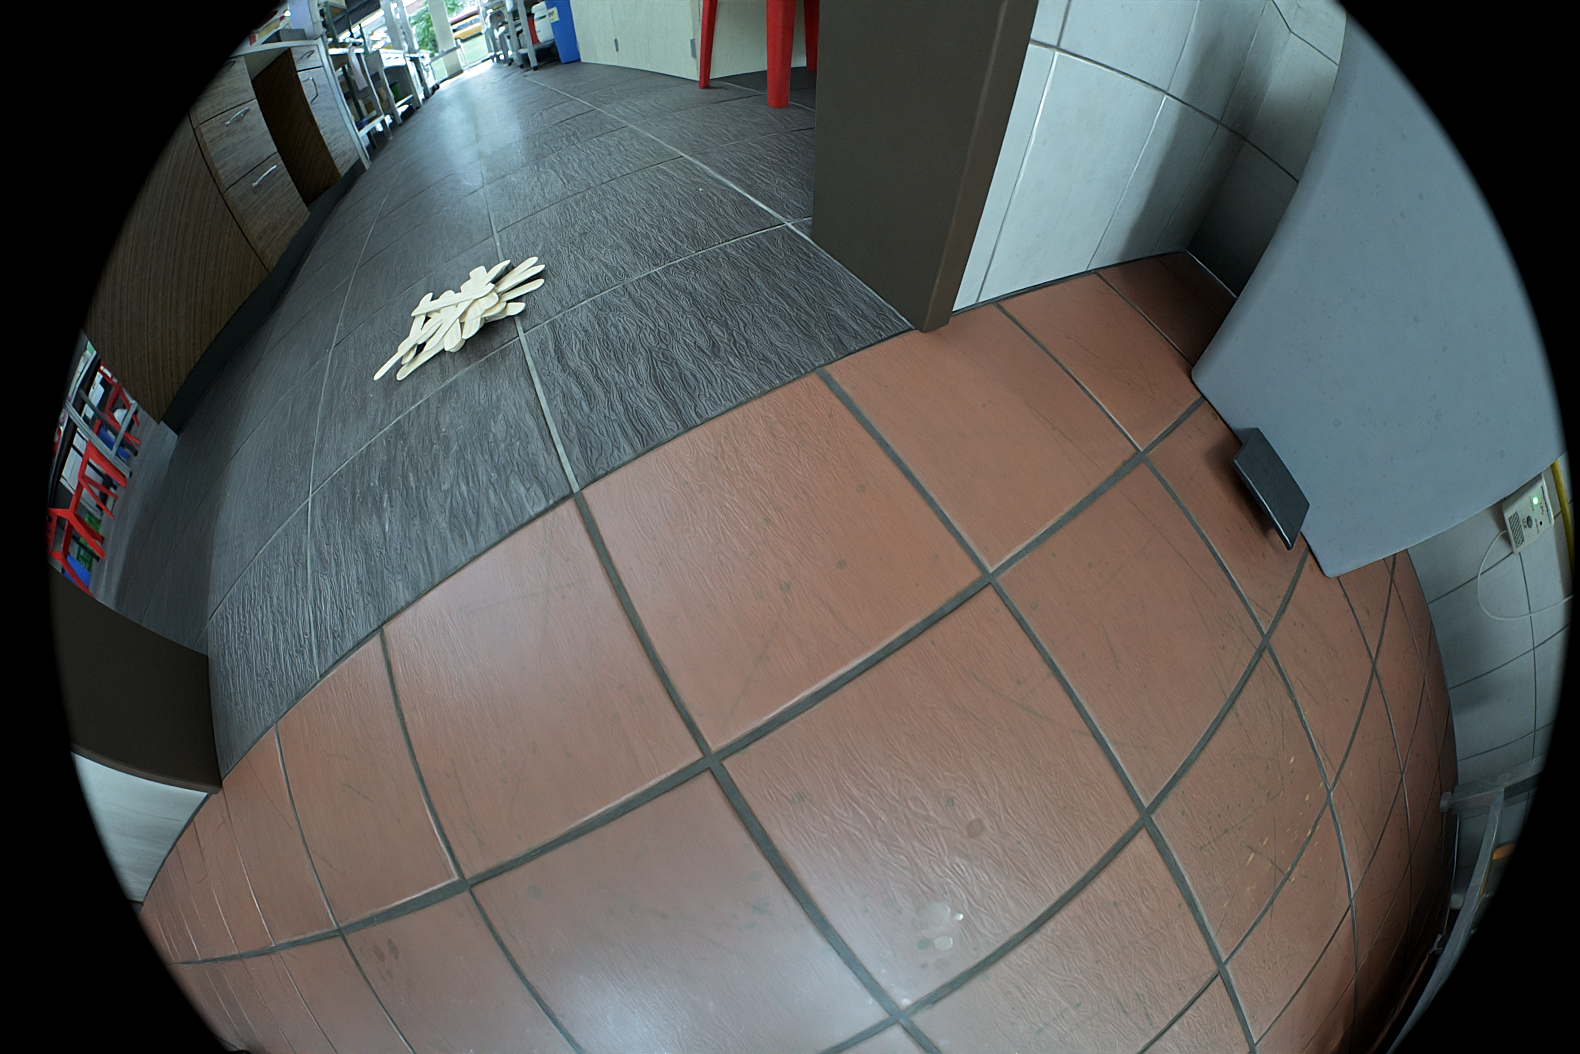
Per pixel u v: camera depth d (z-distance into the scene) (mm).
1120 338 386
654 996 184
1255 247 387
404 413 335
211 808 150
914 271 323
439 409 332
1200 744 243
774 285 384
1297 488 289
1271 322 243
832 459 314
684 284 385
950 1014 182
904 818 232
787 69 554
